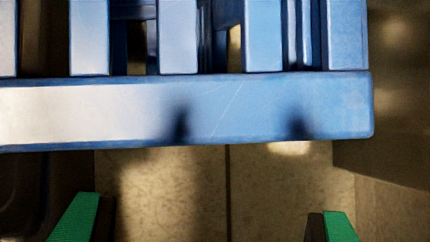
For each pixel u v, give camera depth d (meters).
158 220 0.827
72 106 0.295
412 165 0.640
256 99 0.308
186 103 0.303
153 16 0.785
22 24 0.422
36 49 0.414
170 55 0.304
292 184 0.857
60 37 0.426
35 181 0.370
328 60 0.316
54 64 0.415
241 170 0.848
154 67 0.782
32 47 0.415
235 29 0.858
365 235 0.835
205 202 0.838
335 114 0.314
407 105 0.649
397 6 0.668
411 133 0.642
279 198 0.853
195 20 0.307
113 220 0.125
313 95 0.313
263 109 0.308
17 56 0.294
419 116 0.626
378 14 0.711
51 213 0.366
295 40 0.397
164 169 0.833
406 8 0.650
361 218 0.847
